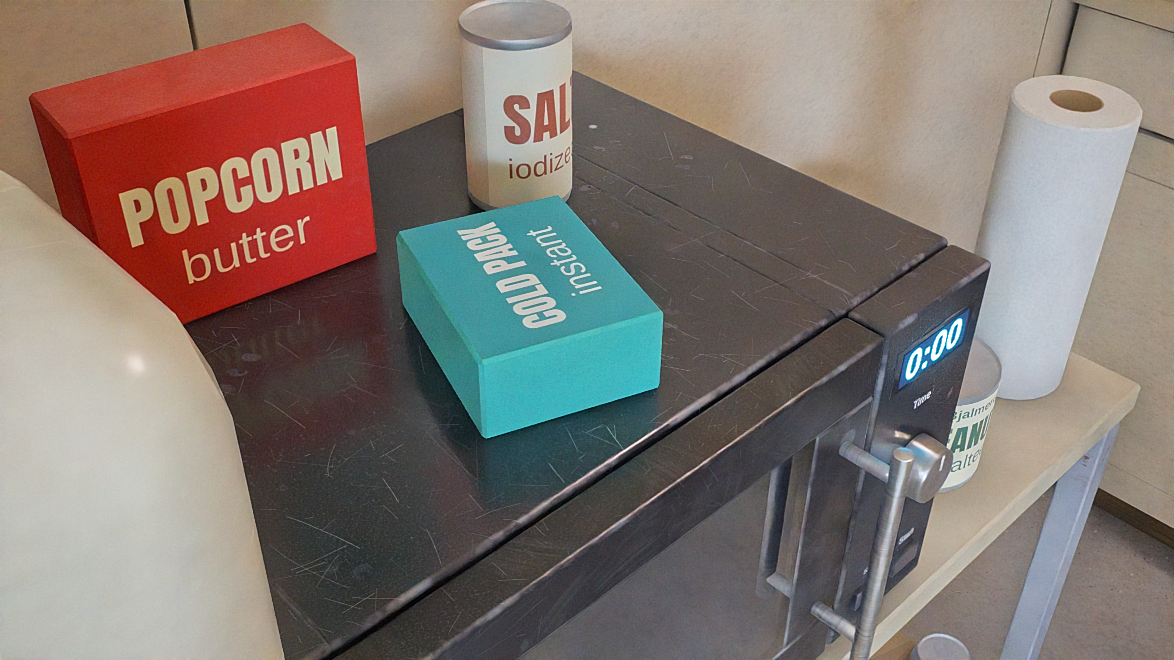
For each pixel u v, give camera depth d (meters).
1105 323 1.851
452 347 0.616
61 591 0.083
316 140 0.677
